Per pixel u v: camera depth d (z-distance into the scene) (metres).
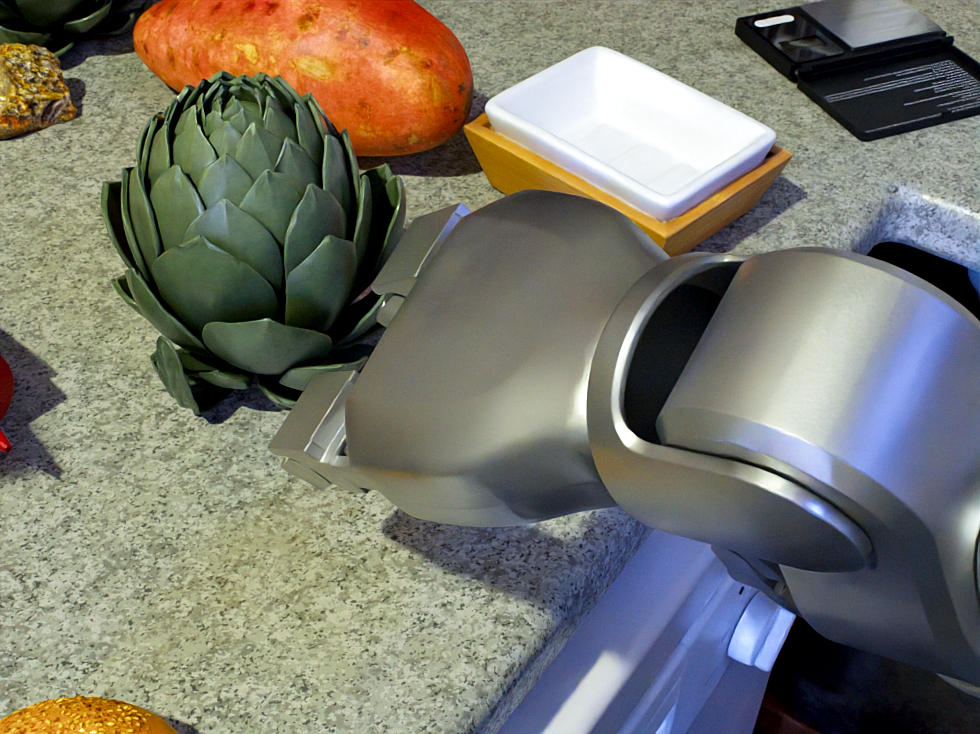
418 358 0.313
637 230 0.303
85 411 0.525
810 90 0.727
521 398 0.282
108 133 0.675
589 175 0.591
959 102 0.732
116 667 0.437
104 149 0.664
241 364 0.490
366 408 0.317
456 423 0.292
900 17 0.780
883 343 0.230
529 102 0.634
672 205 0.568
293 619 0.454
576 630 0.523
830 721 1.099
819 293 0.236
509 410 0.283
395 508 0.494
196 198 0.463
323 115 0.501
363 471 0.316
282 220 0.470
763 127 0.614
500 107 0.616
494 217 0.330
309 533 0.483
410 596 0.464
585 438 0.274
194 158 0.464
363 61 0.606
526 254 0.310
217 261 0.465
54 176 0.645
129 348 0.554
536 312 0.294
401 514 0.492
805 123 0.712
